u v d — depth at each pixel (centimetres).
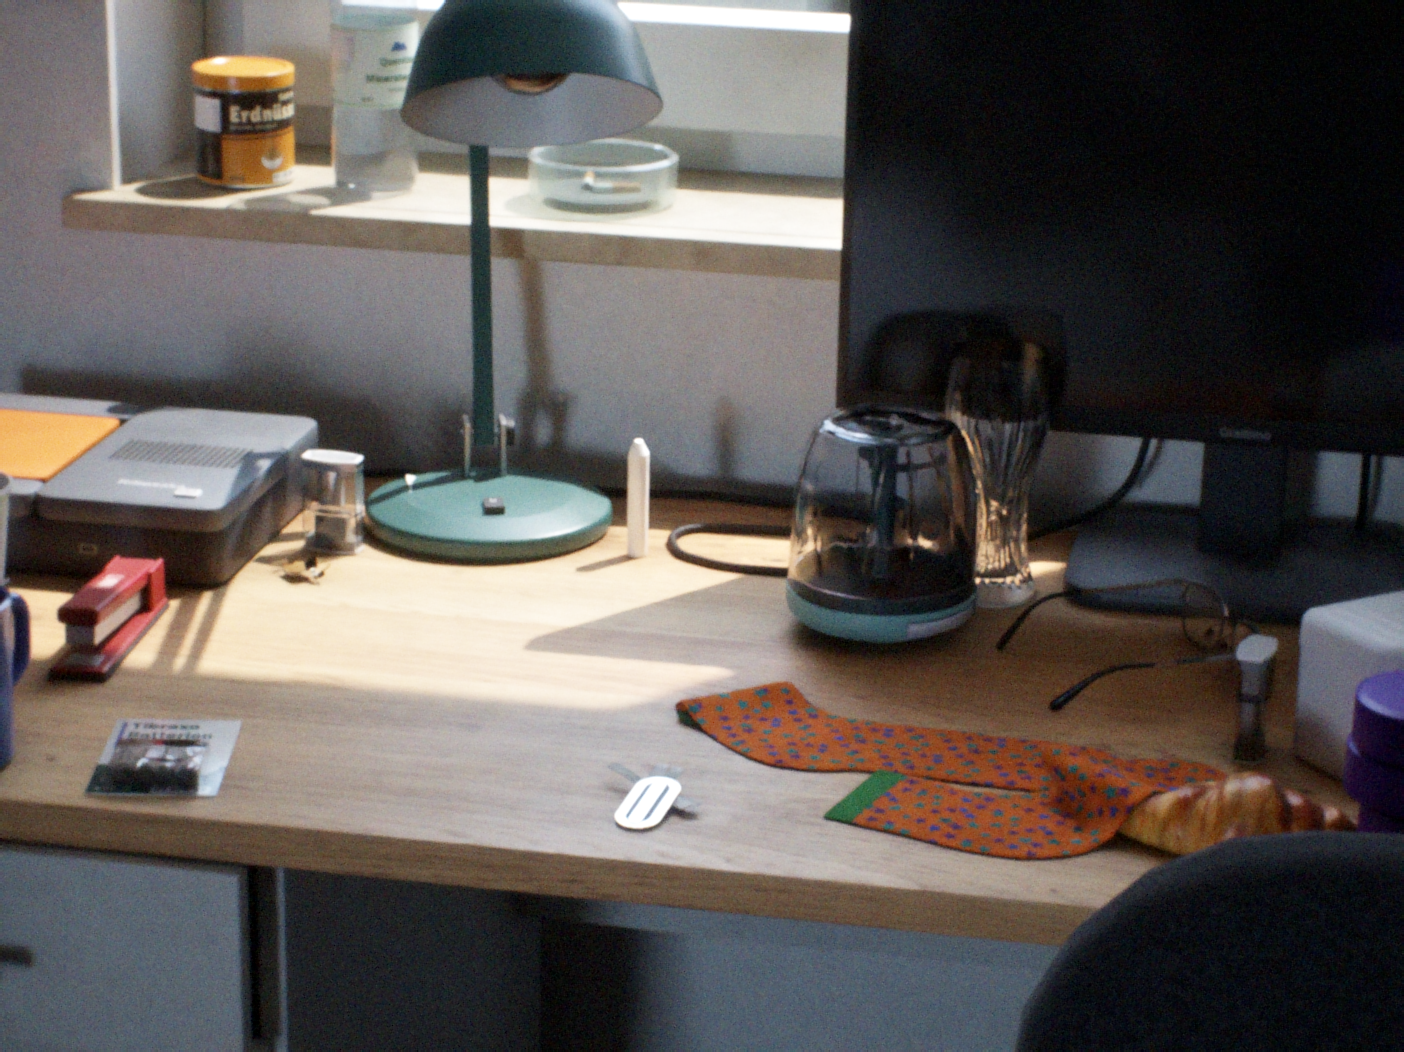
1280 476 221.5
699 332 238.1
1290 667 206.9
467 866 178.4
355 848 179.3
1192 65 210.0
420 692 199.3
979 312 217.6
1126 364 216.8
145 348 246.7
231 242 242.8
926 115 214.2
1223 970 111.9
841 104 249.4
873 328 219.2
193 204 239.5
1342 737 188.4
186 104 256.9
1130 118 211.8
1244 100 210.1
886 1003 251.7
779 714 196.5
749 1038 254.8
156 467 222.1
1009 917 173.3
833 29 248.1
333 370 244.4
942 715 197.7
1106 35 210.4
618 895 177.2
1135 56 210.5
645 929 240.2
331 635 208.4
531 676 202.3
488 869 178.2
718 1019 254.8
